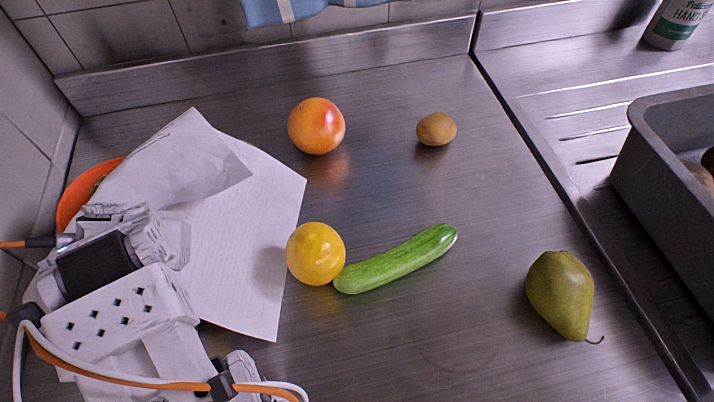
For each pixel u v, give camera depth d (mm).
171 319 170
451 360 389
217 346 400
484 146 549
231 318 376
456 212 488
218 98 615
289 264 395
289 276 443
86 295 169
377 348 397
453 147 549
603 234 466
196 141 377
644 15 690
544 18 647
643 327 416
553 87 617
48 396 375
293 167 533
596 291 426
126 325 167
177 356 171
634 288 428
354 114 589
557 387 373
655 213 441
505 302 421
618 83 625
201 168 368
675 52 665
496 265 446
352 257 455
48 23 493
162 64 558
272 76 617
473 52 673
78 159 548
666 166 393
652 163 426
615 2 653
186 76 582
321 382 379
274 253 444
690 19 617
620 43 681
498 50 673
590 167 528
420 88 620
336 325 411
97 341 163
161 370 169
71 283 175
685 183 377
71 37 514
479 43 658
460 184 512
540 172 521
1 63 461
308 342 401
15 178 448
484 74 650
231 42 572
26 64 506
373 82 630
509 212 486
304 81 635
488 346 396
